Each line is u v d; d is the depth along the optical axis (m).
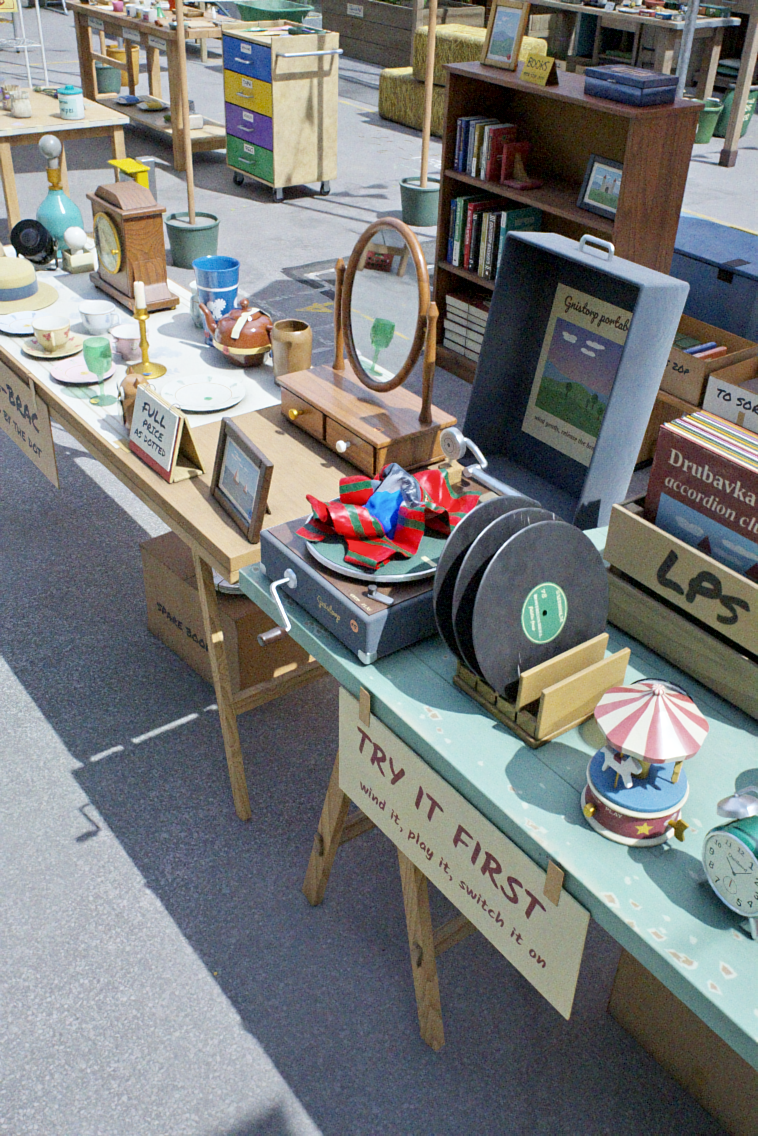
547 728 1.402
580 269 1.719
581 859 1.257
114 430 2.157
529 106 3.881
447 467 1.804
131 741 2.475
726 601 1.436
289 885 2.151
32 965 1.975
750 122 8.741
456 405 4.047
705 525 1.469
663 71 7.961
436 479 1.674
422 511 1.555
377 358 2.084
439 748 1.403
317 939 2.047
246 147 6.227
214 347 2.531
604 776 1.283
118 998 1.926
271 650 2.558
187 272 5.169
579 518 1.680
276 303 4.869
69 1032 1.868
